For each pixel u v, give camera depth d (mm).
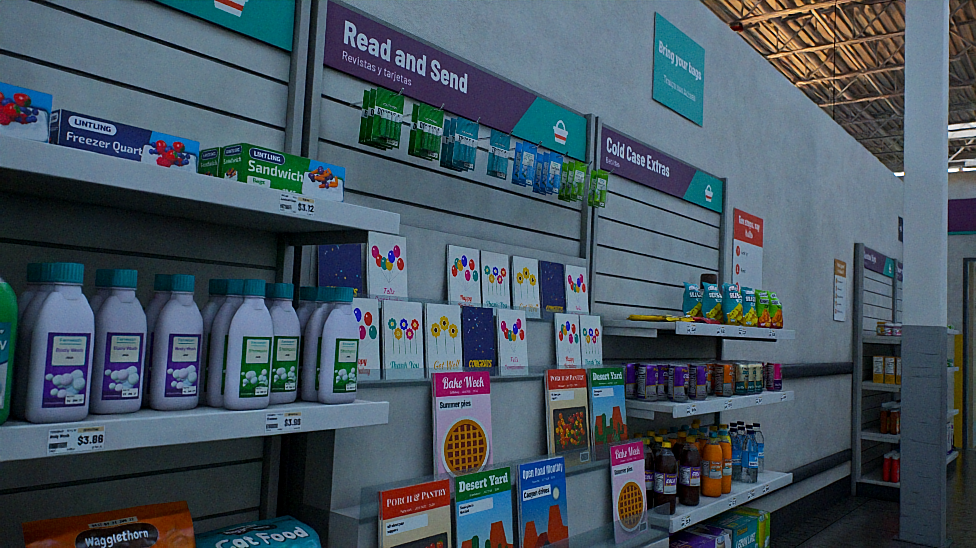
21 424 967
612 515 2231
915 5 4514
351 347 1379
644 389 2481
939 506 4221
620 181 2801
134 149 1135
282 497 1615
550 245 2439
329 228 1500
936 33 4432
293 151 1629
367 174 1827
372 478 1607
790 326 4476
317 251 1678
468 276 2058
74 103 1303
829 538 4286
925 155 4414
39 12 1261
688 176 3247
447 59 2042
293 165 1282
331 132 1742
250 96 1575
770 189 4214
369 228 1371
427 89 1980
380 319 1743
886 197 6553
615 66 2858
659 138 3143
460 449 1775
